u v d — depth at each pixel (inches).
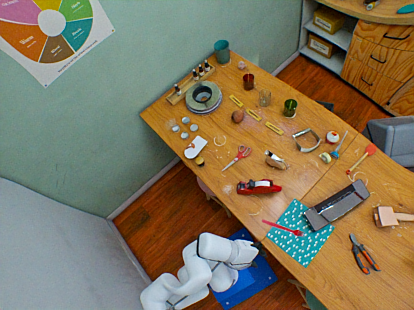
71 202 67.29
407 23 59.52
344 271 36.63
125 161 72.33
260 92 57.66
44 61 38.31
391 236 37.38
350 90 92.10
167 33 53.28
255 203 45.90
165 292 29.60
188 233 80.42
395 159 50.41
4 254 34.35
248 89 57.97
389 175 42.00
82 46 42.02
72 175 61.14
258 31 75.28
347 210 39.69
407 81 68.61
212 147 53.52
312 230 40.54
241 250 30.75
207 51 65.75
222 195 47.98
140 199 89.91
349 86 93.04
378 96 79.69
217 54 61.89
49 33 35.77
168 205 86.47
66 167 58.02
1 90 36.10
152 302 30.06
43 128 46.83
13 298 31.76
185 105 60.79
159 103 62.95
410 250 36.34
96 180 68.93
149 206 87.85
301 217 42.95
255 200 46.16
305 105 53.41
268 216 44.31
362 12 63.80
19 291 32.53
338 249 38.72
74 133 53.50
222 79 62.13
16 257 35.18
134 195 87.72
